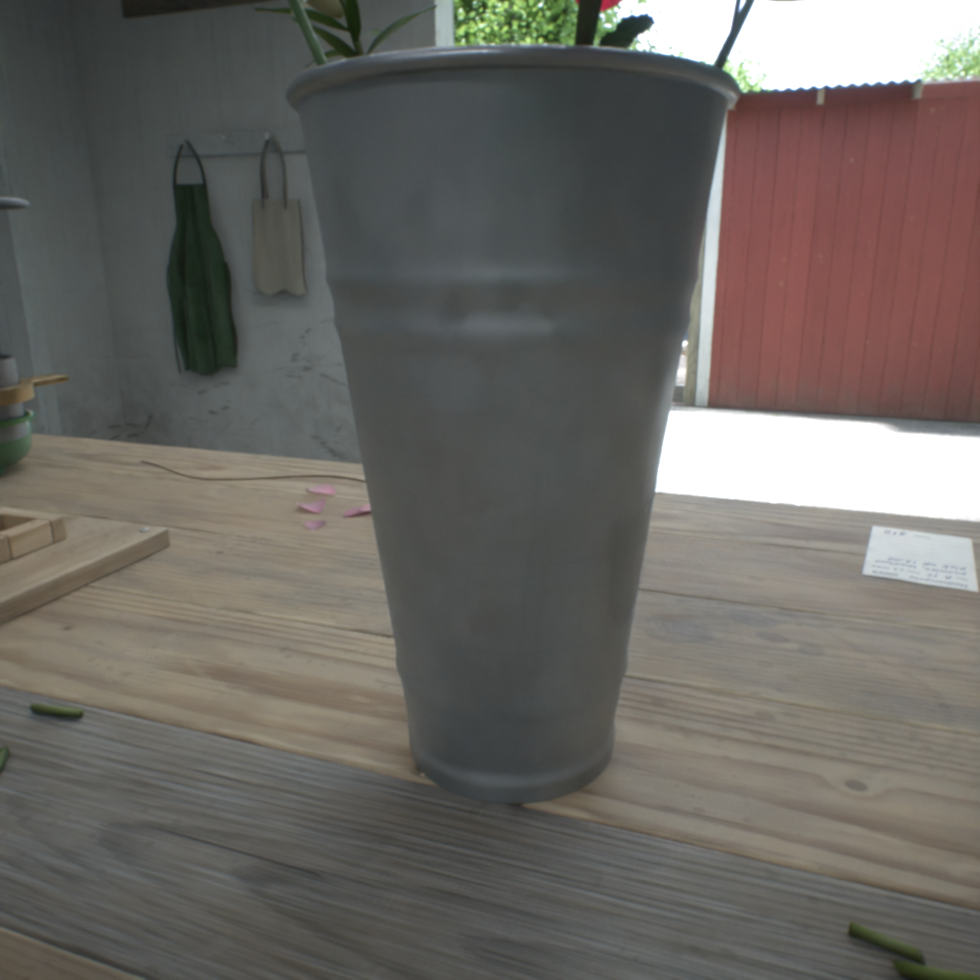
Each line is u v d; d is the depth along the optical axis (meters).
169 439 3.968
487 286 0.309
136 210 3.685
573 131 0.291
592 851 0.375
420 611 0.384
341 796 0.413
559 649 0.378
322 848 0.377
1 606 0.602
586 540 0.360
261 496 0.917
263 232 3.422
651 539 0.776
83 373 3.781
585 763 0.417
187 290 3.609
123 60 3.507
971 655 0.553
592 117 0.291
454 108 0.288
